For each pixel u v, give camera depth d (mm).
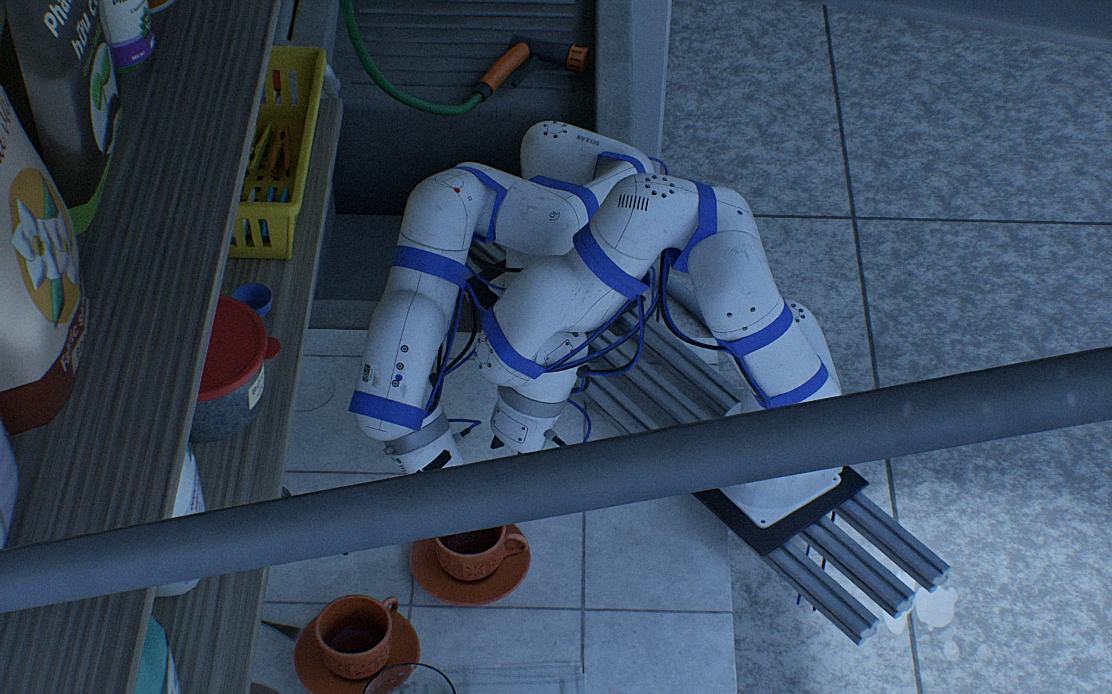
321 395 2330
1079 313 3587
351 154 2946
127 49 1442
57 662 1079
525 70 2900
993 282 3644
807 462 456
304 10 2938
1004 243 3725
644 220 1819
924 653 3023
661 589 2127
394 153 2943
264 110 1969
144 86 1461
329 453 2262
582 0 3028
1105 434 3367
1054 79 4108
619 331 2447
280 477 1633
